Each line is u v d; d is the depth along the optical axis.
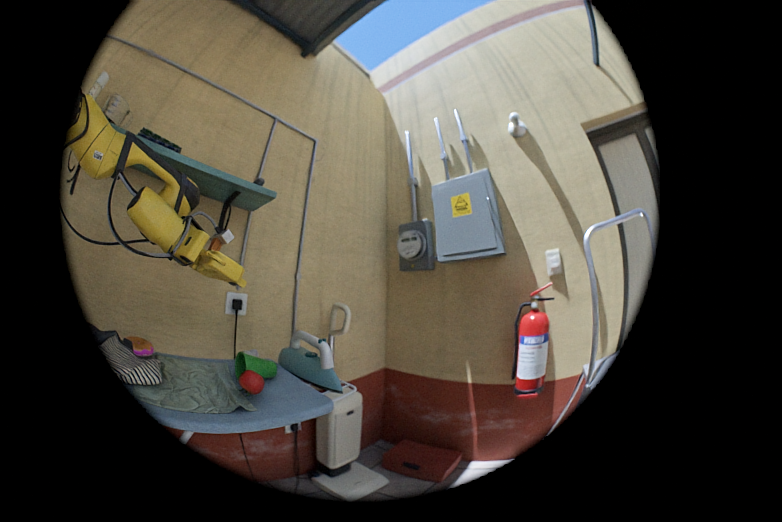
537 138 0.949
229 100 0.848
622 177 0.596
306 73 1.294
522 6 1.118
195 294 0.580
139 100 0.514
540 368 0.504
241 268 0.389
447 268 1.130
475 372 0.795
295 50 1.263
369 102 1.823
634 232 0.478
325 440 0.551
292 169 1.047
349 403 0.670
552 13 0.888
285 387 0.411
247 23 0.986
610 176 0.666
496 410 0.608
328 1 0.972
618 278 0.447
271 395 0.354
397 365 1.100
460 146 1.310
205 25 0.763
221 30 0.842
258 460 0.395
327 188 1.196
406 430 0.844
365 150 1.575
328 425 0.583
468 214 1.043
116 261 0.385
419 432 0.790
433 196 1.230
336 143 1.349
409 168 1.497
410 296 1.228
